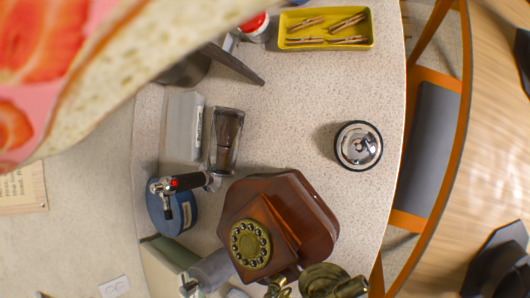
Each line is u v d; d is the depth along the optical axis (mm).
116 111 391
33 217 165
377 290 389
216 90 420
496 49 179
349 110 315
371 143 263
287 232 281
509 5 125
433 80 824
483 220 204
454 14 801
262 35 345
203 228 446
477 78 210
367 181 305
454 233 231
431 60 930
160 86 479
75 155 292
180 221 394
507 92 177
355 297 117
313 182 341
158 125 495
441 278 231
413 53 735
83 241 293
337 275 163
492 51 185
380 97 294
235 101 400
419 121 791
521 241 135
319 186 337
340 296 121
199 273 325
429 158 772
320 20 314
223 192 416
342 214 321
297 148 351
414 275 257
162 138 500
